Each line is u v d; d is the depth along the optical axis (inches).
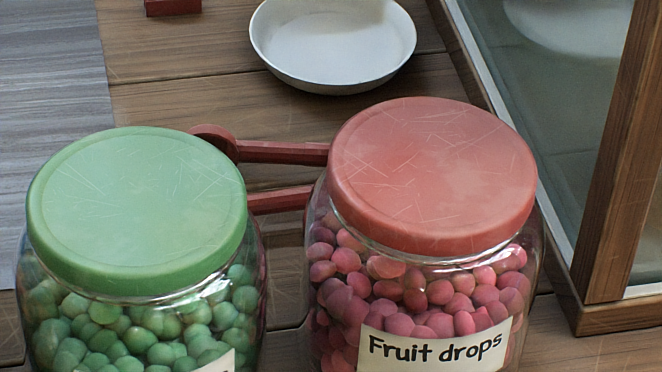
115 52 40.01
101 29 40.74
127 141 28.62
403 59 39.33
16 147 36.84
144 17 41.26
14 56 39.55
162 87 39.00
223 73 39.67
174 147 28.56
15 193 35.61
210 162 28.29
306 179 36.63
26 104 38.10
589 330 32.98
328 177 28.42
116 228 26.82
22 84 38.69
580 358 32.71
